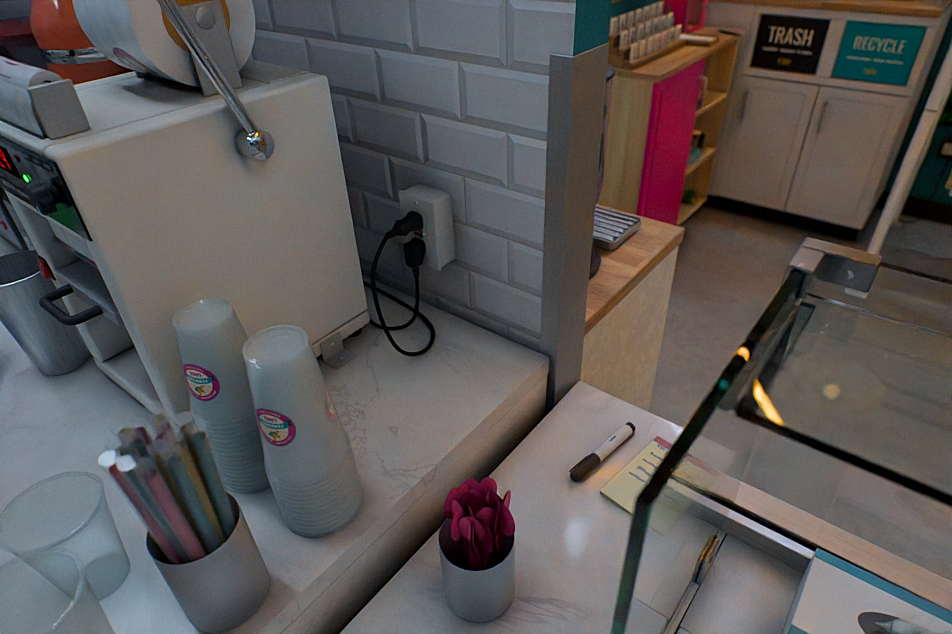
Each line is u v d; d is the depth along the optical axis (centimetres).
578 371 102.2
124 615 62.3
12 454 80.8
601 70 73.3
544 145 75.7
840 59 260.7
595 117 76.2
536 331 93.2
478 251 92.6
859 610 61.1
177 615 62.1
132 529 70.7
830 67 264.2
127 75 80.1
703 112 274.4
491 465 90.3
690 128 263.1
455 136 84.2
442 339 98.0
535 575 73.4
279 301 83.3
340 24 87.5
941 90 223.5
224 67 70.8
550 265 84.6
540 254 85.0
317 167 80.6
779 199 304.6
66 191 58.8
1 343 101.1
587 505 81.3
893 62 249.9
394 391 88.3
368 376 91.2
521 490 83.6
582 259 87.9
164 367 72.9
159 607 62.9
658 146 240.7
